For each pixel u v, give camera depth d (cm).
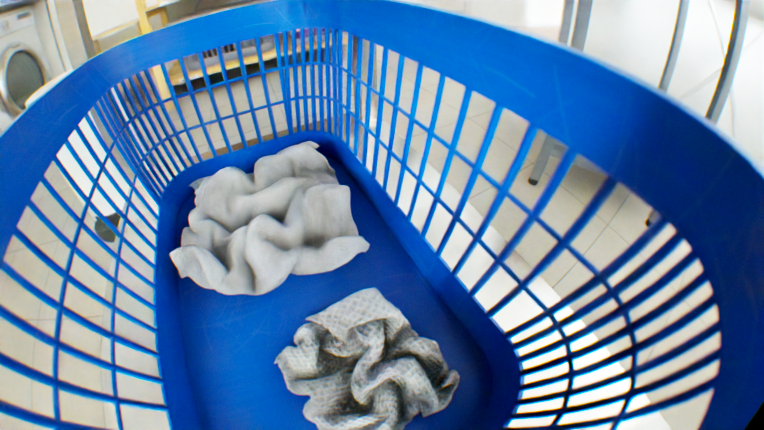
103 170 22.2
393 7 25.6
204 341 21.7
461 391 17.2
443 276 25.5
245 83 39.9
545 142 57.8
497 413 13.2
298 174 39.1
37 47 80.3
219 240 29.0
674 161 7.0
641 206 51.0
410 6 23.3
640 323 6.9
